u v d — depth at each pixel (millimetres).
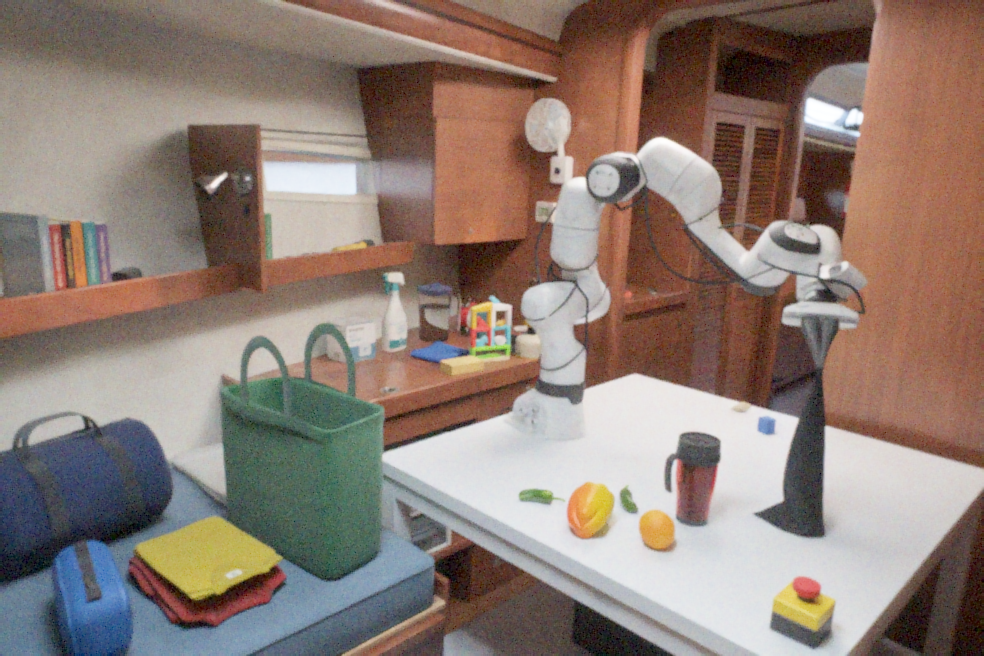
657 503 1483
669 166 1555
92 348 1728
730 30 2966
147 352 1864
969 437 1792
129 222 1829
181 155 1998
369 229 2630
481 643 1844
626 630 1728
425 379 2195
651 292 3073
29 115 1636
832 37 3322
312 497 1312
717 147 3077
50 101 1684
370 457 1351
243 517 1463
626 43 2388
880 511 1485
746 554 1300
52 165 1669
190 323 1988
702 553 1298
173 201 1956
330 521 1307
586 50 2516
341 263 2250
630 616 1206
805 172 5996
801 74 3440
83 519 1335
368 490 1362
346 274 2528
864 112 1855
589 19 2489
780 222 1521
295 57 2400
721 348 3457
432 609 1446
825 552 1317
